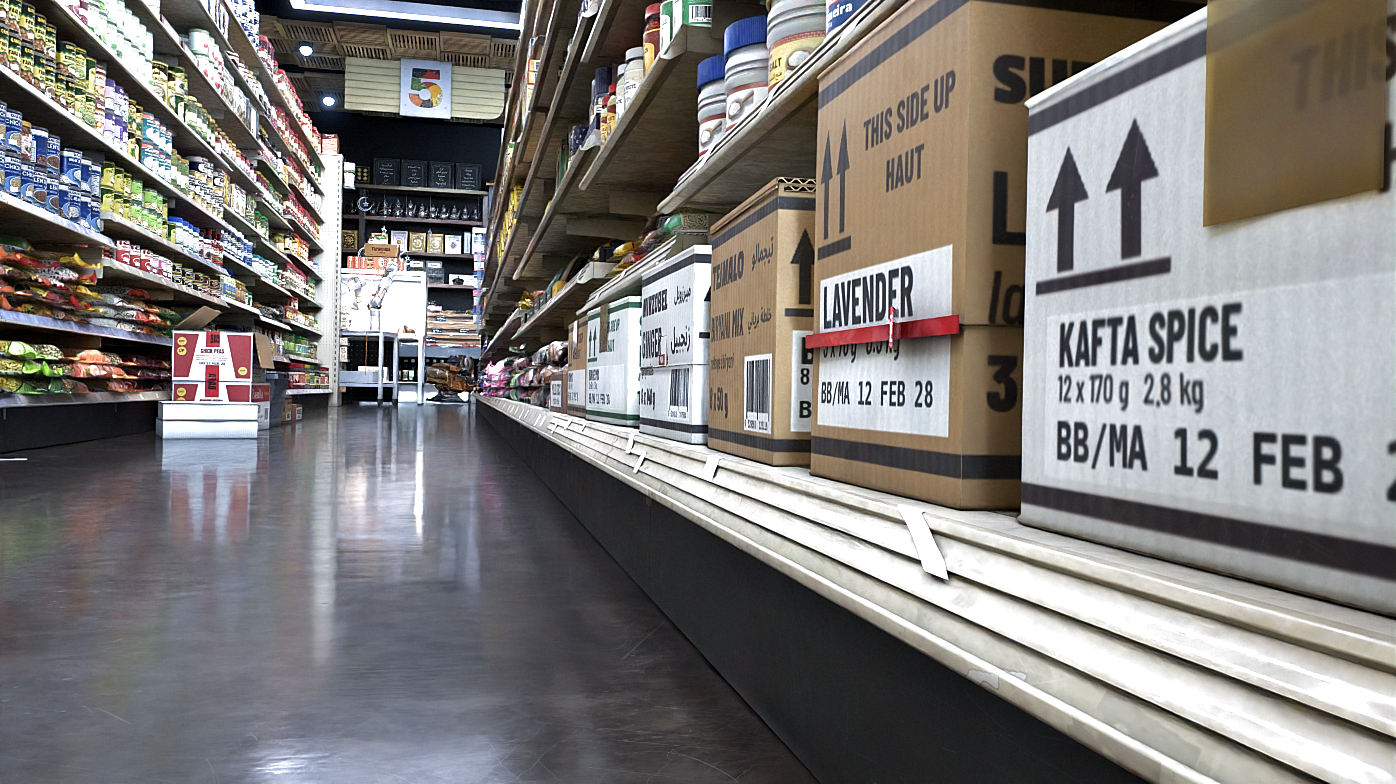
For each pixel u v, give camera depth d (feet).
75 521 4.707
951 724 1.256
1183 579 0.740
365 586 3.318
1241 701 0.628
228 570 3.554
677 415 2.628
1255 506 0.726
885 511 1.198
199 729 1.921
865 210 1.421
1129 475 0.866
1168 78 0.827
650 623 2.870
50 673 2.267
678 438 2.623
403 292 36.967
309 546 4.115
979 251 1.160
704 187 2.929
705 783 1.704
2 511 5.010
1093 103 0.930
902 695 1.394
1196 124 0.790
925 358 1.245
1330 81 0.663
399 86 35.687
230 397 13.507
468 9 30.219
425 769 1.742
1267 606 0.648
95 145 11.571
